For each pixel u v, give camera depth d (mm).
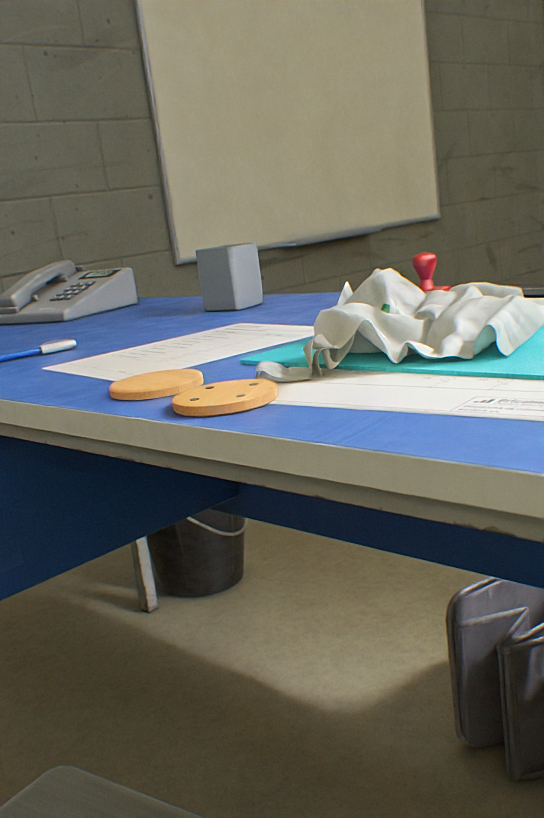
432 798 1293
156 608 2039
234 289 1348
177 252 2726
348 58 3241
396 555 2169
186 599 2073
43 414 804
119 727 1580
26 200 2359
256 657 1764
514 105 4142
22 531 1315
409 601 1918
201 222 2793
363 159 3351
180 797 1368
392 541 1396
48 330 1423
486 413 577
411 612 1868
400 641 1754
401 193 3541
